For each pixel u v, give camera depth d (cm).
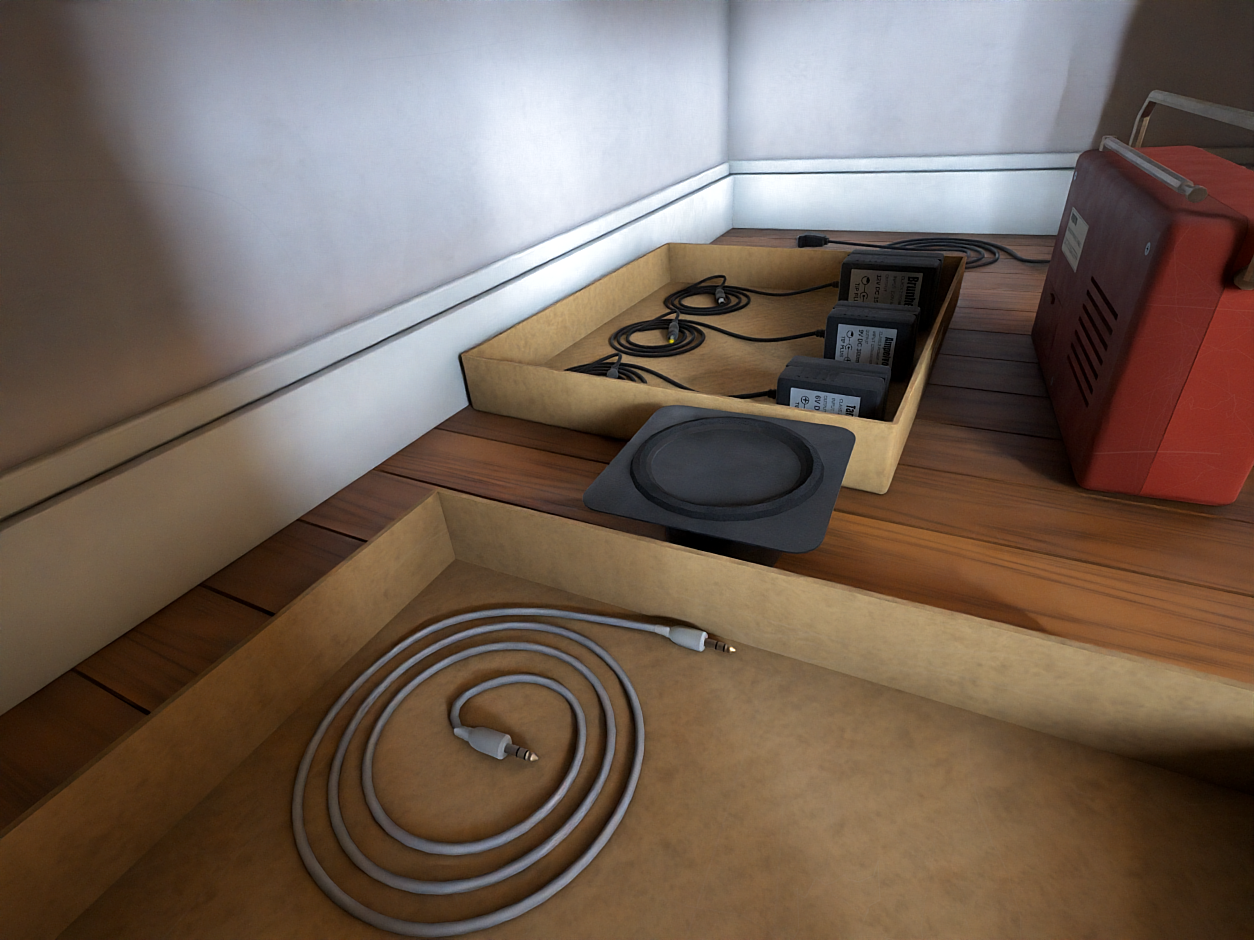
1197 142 70.2
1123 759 21.7
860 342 46.9
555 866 20.1
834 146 85.8
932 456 38.9
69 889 19.7
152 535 31.3
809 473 29.3
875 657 24.4
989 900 18.5
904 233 85.3
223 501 34.1
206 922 19.6
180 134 30.6
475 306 48.7
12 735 26.5
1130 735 21.3
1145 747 21.3
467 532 31.9
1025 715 22.7
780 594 24.9
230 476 34.2
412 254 44.2
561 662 27.0
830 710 24.1
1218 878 18.6
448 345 46.9
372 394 41.5
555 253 57.7
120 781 20.4
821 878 19.3
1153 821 20.0
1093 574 29.6
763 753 22.8
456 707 25.0
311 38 35.3
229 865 21.0
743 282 69.6
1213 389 29.7
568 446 43.3
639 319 63.3
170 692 27.7
